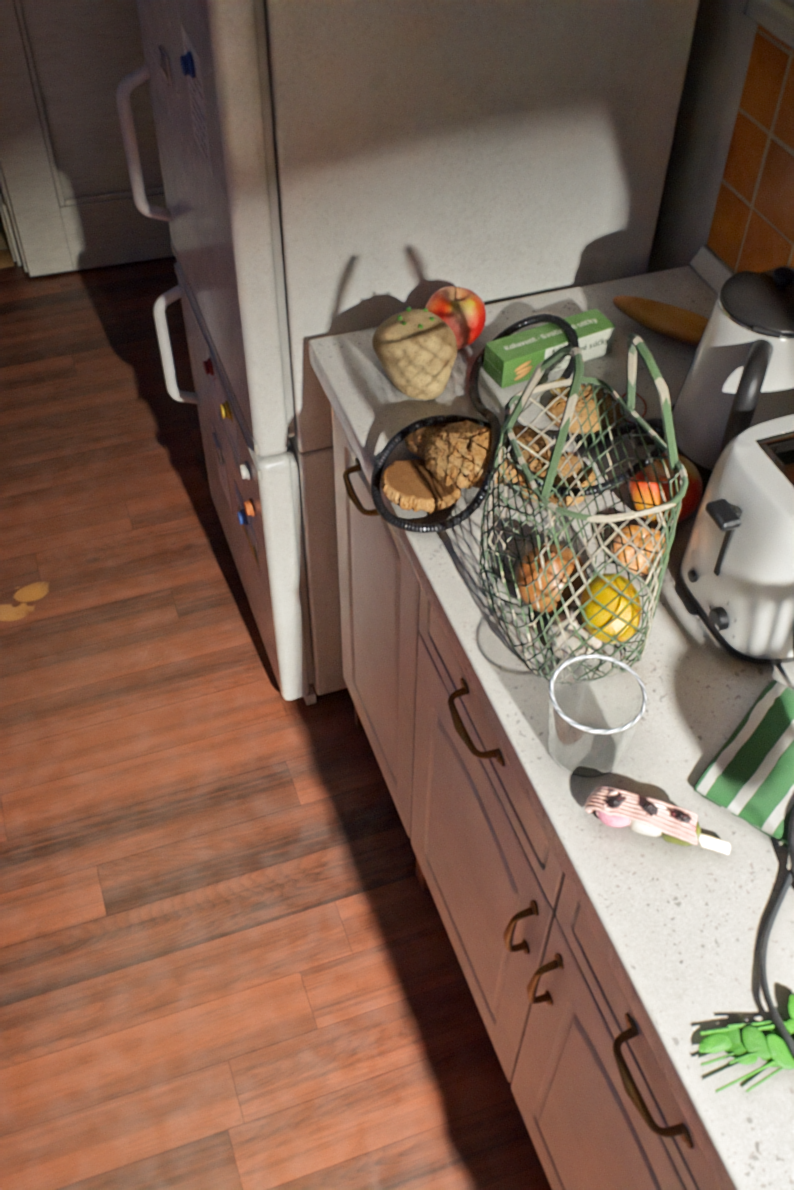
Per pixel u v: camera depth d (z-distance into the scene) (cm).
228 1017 174.2
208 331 181.0
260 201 135.0
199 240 165.7
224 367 173.6
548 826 102.0
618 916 94.5
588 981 108.5
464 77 132.4
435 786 151.1
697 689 110.6
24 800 199.7
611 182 150.4
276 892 188.5
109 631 226.1
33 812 198.1
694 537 114.2
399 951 181.8
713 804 101.8
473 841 138.6
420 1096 166.6
